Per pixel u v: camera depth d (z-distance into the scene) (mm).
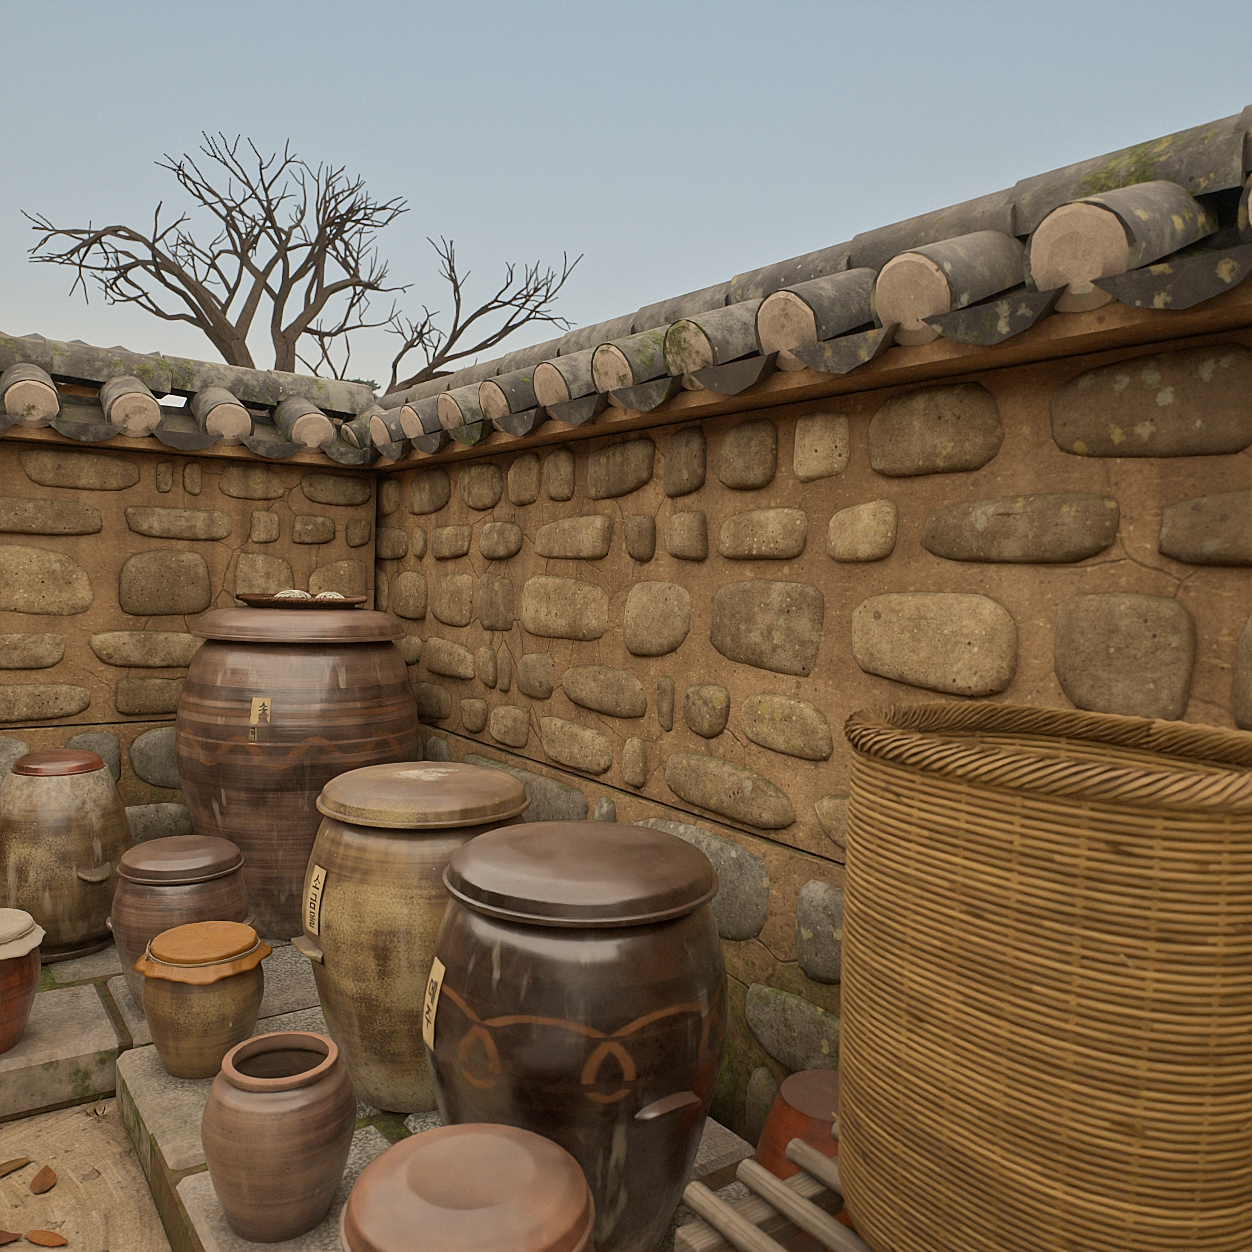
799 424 1652
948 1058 819
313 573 3032
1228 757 918
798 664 1662
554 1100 1189
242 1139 1327
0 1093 1827
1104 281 1104
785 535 1676
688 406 1782
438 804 1659
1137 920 715
